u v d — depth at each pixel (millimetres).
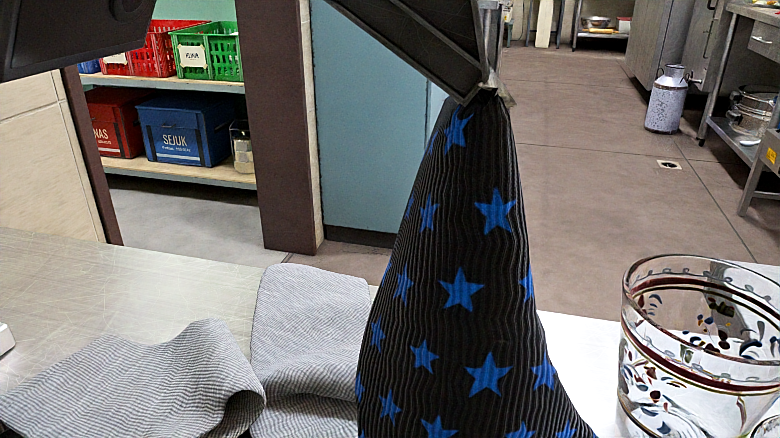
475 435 158
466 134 140
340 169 1966
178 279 396
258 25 1662
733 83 3102
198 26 2303
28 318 351
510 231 143
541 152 3083
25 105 761
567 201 2489
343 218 2063
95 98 2521
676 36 3730
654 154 3075
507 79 4804
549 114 3794
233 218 2312
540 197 2526
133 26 169
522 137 3324
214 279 397
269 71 1726
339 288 380
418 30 133
